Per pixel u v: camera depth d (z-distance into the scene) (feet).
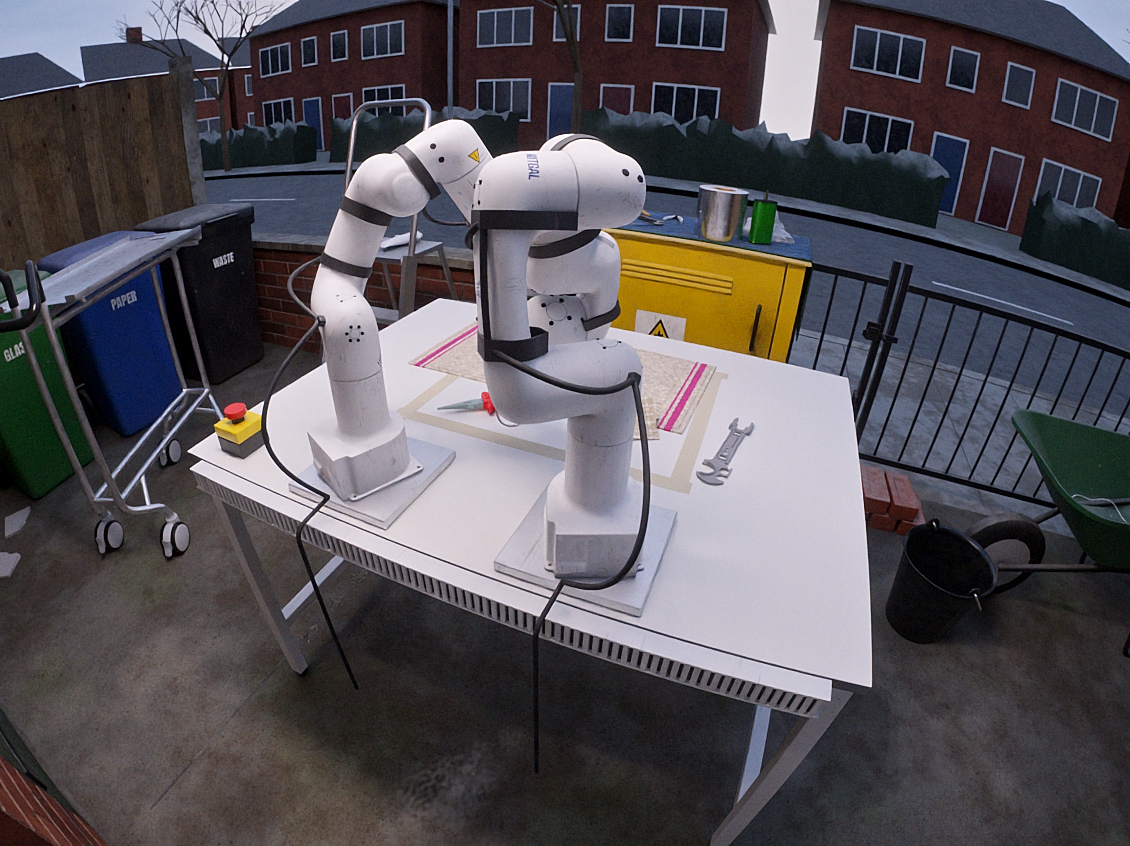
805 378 4.052
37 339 5.095
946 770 3.470
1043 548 4.553
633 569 2.224
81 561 4.853
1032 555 4.592
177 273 5.625
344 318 2.244
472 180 2.247
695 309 5.052
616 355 1.914
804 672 1.904
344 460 2.467
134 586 4.705
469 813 3.350
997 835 2.901
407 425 3.256
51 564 4.726
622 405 1.963
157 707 3.648
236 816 3.045
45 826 1.756
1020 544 4.575
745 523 2.629
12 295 3.273
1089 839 2.633
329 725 3.824
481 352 1.749
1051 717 3.698
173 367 7.349
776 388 3.878
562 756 3.785
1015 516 4.569
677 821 3.344
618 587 2.197
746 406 3.627
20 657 3.657
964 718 3.860
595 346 1.918
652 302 5.182
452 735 3.878
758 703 1.935
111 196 6.944
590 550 2.149
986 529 4.673
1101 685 3.870
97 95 6.024
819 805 3.373
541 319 2.307
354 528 2.494
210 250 7.357
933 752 3.629
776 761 2.341
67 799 2.737
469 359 4.021
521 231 1.583
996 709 3.883
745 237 5.057
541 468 2.953
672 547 2.478
